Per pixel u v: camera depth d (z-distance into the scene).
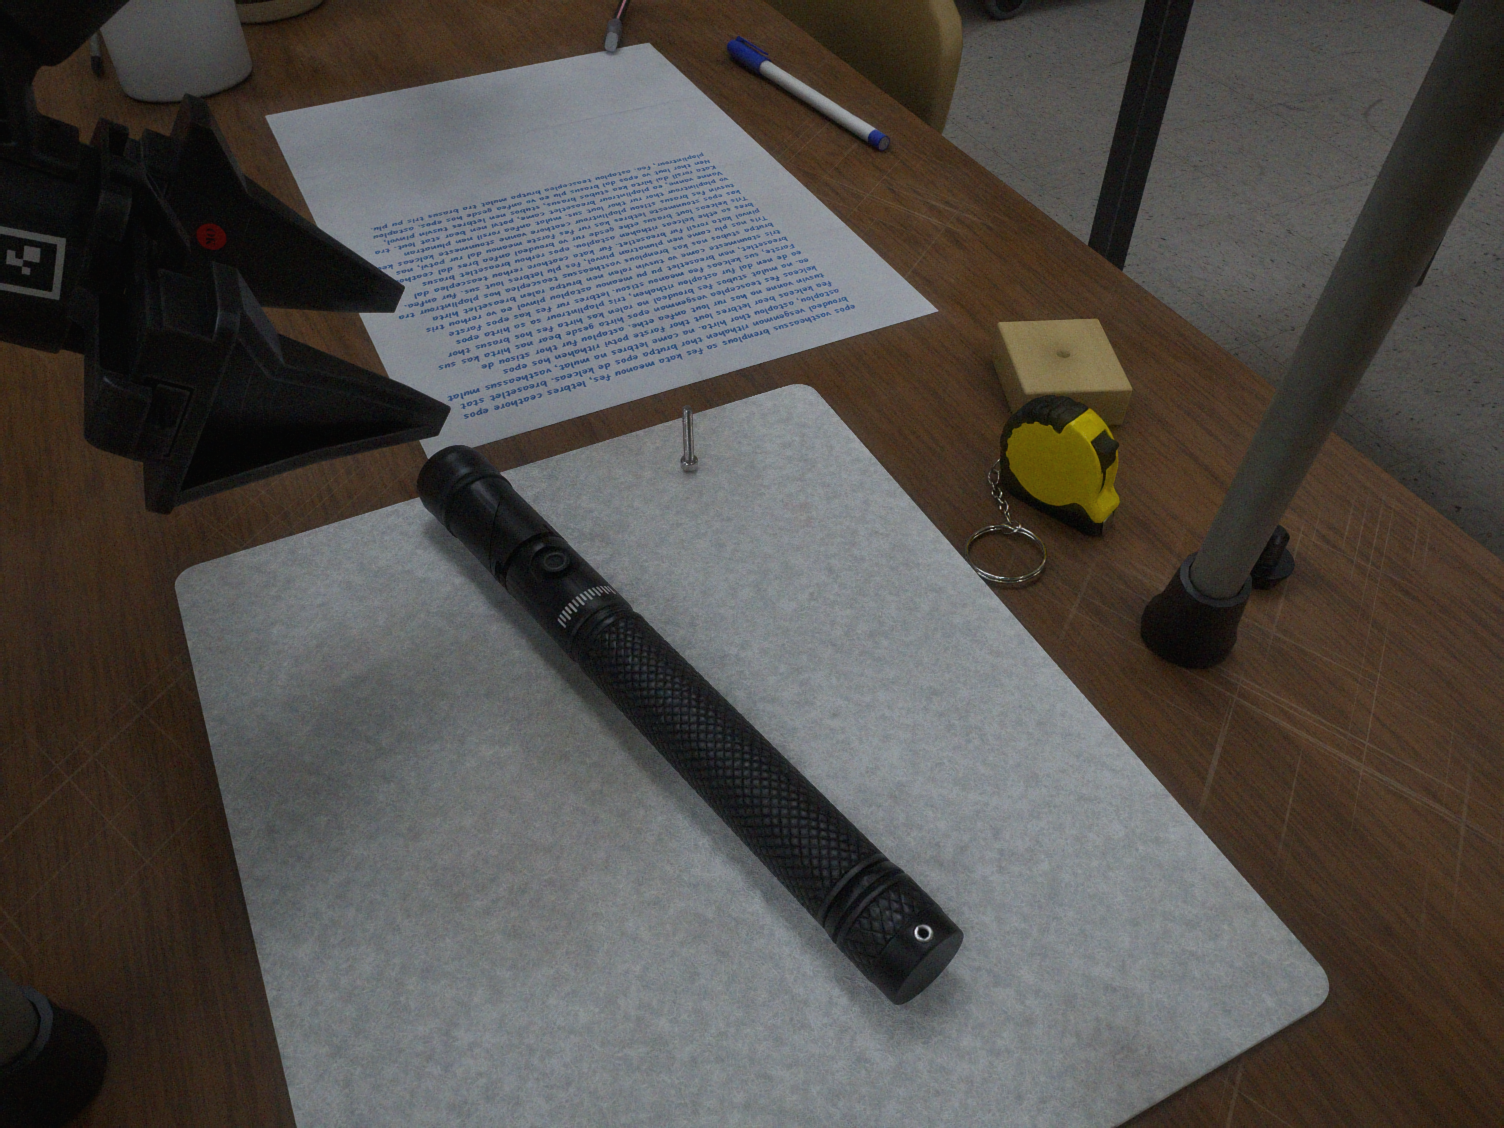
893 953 0.294
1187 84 2.446
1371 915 0.331
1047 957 0.318
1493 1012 0.311
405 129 0.659
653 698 0.348
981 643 0.395
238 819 0.345
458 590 0.410
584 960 0.316
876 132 0.644
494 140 0.650
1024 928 0.324
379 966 0.314
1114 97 2.399
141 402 0.264
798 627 0.399
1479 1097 0.296
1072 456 0.420
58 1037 0.274
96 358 0.278
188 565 0.422
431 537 0.428
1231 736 0.373
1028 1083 0.294
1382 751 0.370
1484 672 0.392
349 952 0.317
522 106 0.680
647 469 0.455
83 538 0.431
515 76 0.708
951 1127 0.287
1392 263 0.253
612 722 0.371
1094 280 0.557
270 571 0.416
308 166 0.628
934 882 0.333
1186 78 2.466
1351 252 0.260
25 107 0.282
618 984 0.311
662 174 0.625
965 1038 0.302
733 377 0.502
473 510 0.402
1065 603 0.413
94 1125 0.288
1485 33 0.211
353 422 0.338
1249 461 0.322
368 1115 0.288
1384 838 0.348
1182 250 1.987
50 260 0.293
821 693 0.380
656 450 0.463
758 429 0.473
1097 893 0.331
